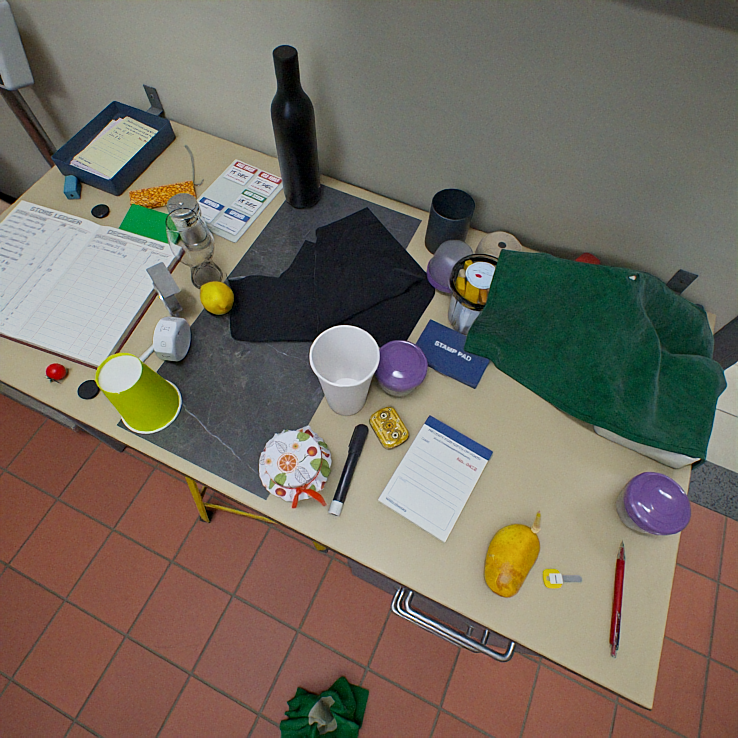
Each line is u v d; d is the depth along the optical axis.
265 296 0.820
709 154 0.643
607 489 0.686
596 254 0.855
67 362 0.760
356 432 0.698
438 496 0.668
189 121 1.029
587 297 0.683
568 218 0.819
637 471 0.699
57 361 0.760
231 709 1.188
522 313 0.709
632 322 0.687
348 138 0.882
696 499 1.442
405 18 0.669
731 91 0.576
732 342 0.870
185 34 0.850
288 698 1.200
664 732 1.184
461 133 0.776
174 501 1.410
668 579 0.634
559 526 0.662
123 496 1.413
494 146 0.769
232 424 0.717
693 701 1.214
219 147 0.986
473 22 0.636
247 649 1.245
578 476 0.694
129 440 0.705
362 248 0.863
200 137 0.998
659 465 0.703
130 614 1.276
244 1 0.751
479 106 0.726
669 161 0.673
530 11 0.598
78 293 0.801
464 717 1.190
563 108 0.676
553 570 0.634
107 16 0.892
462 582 0.628
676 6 0.535
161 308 0.808
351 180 0.966
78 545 1.350
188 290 0.826
